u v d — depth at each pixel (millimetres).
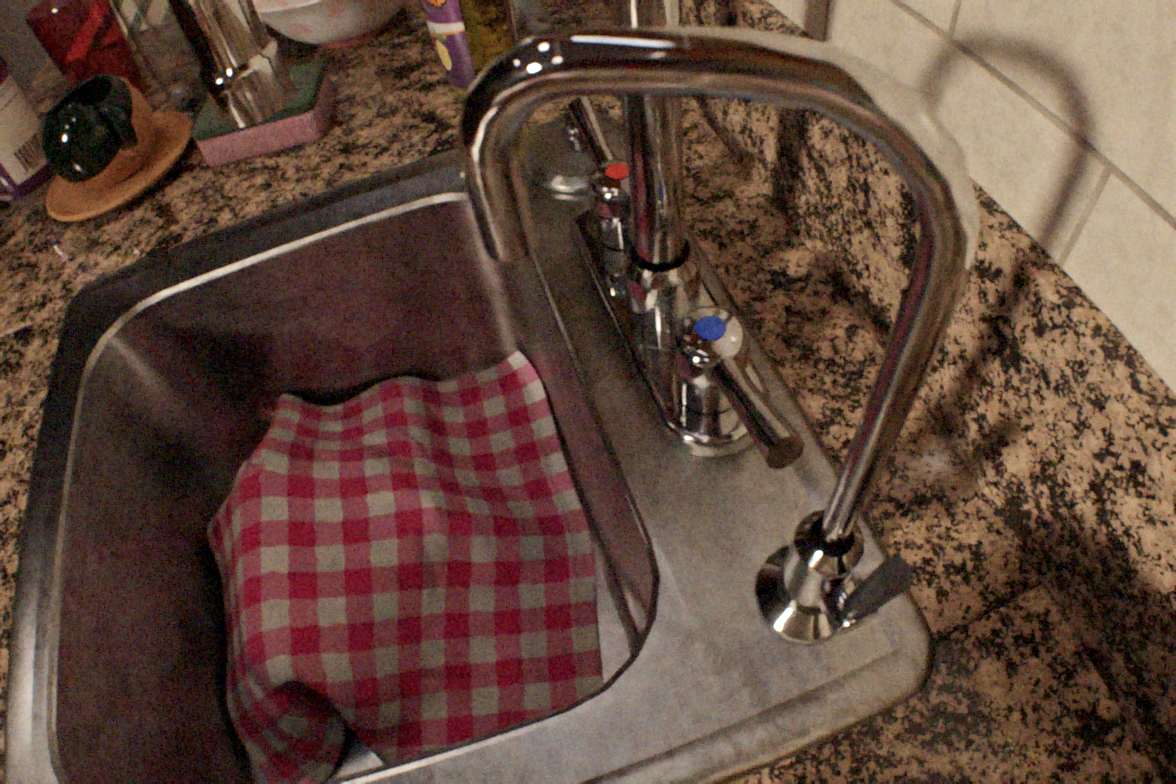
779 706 219
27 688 228
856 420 287
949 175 89
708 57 82
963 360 248
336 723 341
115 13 694
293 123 433
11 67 1124
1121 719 202
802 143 313
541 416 478
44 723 220
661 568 253
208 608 376
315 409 459
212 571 397
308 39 506
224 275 376
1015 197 208
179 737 298
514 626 391
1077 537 209
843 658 227
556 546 416
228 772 322
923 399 284
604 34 84
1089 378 186
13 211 456
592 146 327
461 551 390
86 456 313
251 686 317
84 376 335
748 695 222
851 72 81
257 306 400
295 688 315
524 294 431
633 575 321
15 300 386
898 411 135
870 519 260
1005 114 199
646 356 293
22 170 432
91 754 234
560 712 225
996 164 212
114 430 346
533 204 382
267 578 329
